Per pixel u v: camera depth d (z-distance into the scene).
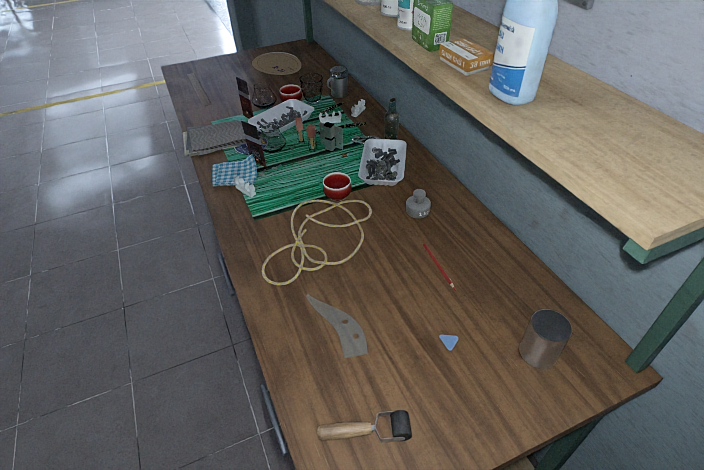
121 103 3.605
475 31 0.949
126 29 4.784
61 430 1.731
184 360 1.932
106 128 3.334
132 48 4.408
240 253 1.175
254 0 3.144
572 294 1.051
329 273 1.118
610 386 0.887
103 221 2.591
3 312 2.143
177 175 2.890
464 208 1.277
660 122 0.674
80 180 2.881
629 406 1.032
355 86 1.830
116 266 2.336
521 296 1.051
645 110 0.700
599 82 0.770
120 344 1.998
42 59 4.277
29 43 4.577
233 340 1.997
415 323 1.005
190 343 1.992
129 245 2.445
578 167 0.600
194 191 2.767
